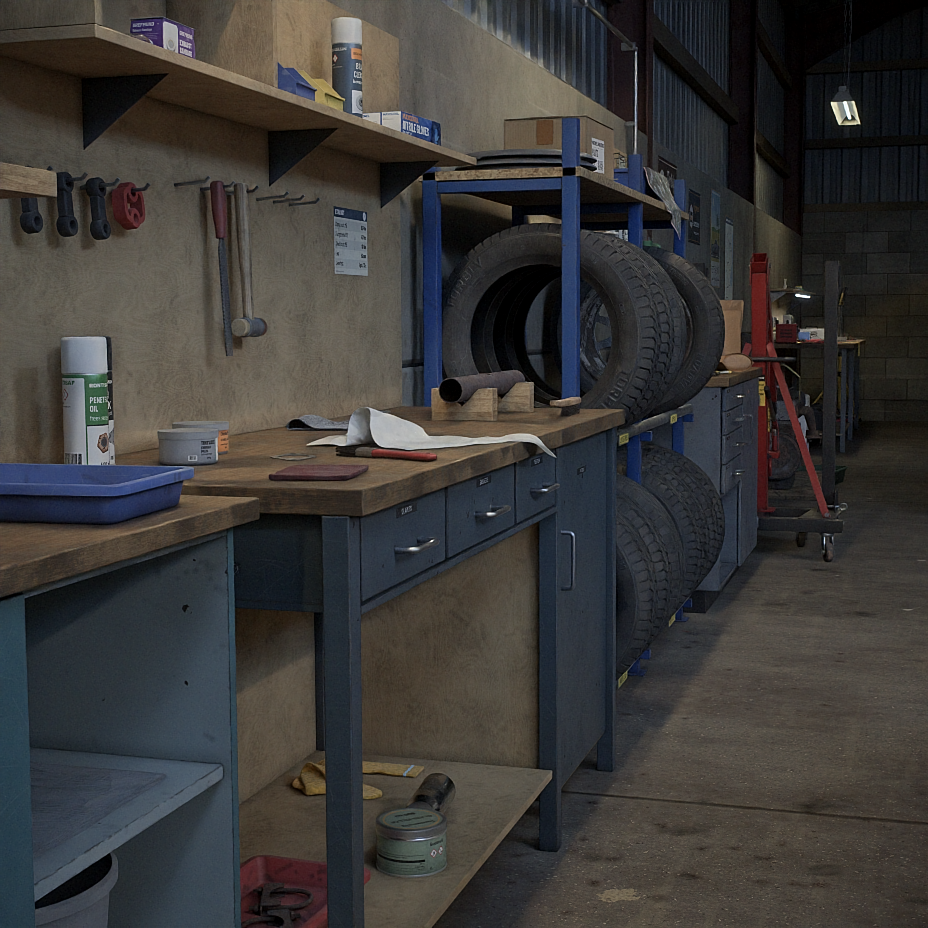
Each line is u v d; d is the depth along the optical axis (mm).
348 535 1962
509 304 4275
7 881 1398
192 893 1927
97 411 2144
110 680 1933
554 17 6182
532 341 5148
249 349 2948
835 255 16159
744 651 5039
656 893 2923
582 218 5324
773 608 5780
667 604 4169
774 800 3482
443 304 3948
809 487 9492
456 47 4250
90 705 1946
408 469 2210
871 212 16009
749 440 6393
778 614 5663
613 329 3835
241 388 2918
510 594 3149
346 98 3163
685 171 8309
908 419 16093
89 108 2343
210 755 1900
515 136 4326
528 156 4110
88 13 2002
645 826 3309
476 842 2704
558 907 2857
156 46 2160
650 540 4089
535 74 5107
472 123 4415
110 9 2421
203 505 1793
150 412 2576
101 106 2336
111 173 2435
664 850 3159
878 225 16001
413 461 2334
